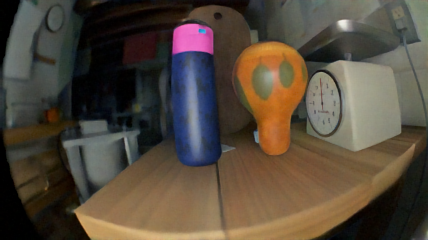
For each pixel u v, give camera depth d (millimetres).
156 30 2172
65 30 530
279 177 161
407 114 276
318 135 297
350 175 135
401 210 233
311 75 297
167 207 101
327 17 551
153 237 66
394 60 304
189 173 177
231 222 91
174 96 195
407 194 232
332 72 236
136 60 1335
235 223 90
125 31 2002
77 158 302
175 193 126
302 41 767
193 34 193
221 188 143
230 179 163
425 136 176
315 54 298
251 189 140
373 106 206
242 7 2149
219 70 425
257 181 156
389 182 130
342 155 194
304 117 517
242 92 204
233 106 441
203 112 197
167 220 84
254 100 198
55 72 500
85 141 349
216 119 219
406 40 223
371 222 260
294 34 831
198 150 190
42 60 308
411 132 204
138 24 1735
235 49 448
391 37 194
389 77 223
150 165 192
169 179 156
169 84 2038
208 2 1627
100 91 3218
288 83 184
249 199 122
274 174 170
